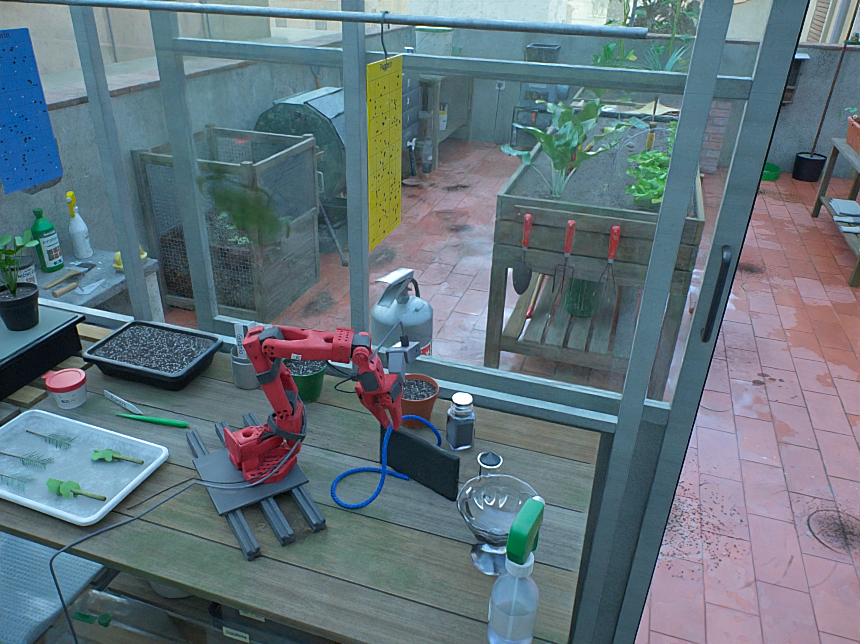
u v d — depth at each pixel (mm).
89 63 1291
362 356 987
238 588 925
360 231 1268
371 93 683
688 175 1039
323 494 1091
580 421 1307
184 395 1324
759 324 3372
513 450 1203
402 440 1105
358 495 1091
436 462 1073
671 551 2044
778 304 3580
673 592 1910
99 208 2889
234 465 1107
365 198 1255
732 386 2863
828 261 4134
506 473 1148
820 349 3165
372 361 1020
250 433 1074
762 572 1983
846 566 2012
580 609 1534
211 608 1422
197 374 1374
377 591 927
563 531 1034
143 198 3060
